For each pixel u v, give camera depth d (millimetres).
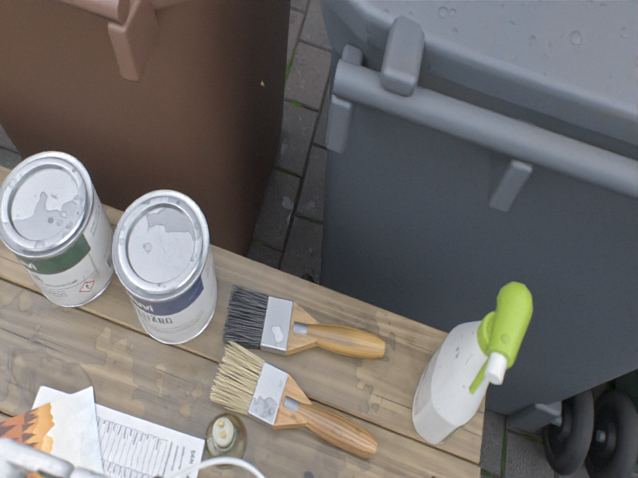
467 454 633
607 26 492
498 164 566
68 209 588
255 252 1540
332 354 666
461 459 632
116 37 567
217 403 635
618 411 1265
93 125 873
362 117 667
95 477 346
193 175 931
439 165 666
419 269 894
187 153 878
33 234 574
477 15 498
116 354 647
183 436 616
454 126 504
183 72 737
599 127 506
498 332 444
